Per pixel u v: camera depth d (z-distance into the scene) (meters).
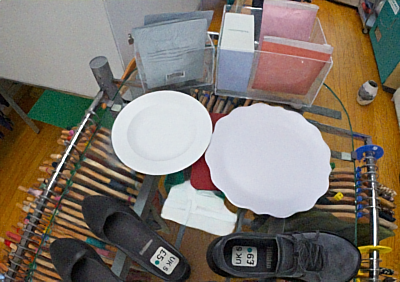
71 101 2.011
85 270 0.402
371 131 2.091
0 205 1.747
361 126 2.121
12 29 0.930
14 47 1.045
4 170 1.919
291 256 0.333
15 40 0.995
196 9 1.726
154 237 0.430
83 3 0.734
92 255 0.399
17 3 0.788
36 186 0.740
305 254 0.345
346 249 0.374
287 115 0.558
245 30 0.554
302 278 0.362
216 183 0.471
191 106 0.563
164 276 0.392
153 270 0.396
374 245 0.480
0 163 1.956
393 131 2.091
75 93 1.297
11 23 0.897
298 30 0.579
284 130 0.549
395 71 2.113
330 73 2.492
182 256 0.375
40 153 2.009
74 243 0.408
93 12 0.759
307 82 0.546
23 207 0.677
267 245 0.404
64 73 1.122
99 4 0.725
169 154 0.523
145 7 0.981
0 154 2.007
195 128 0.540
